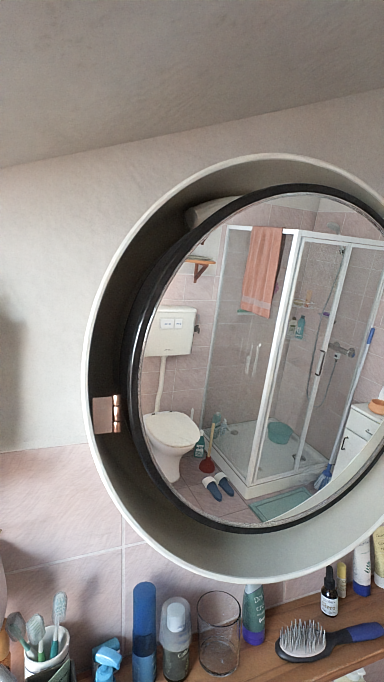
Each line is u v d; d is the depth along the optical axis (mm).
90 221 597
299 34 476
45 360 581
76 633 609
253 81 558
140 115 536
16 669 578
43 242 572
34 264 569
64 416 595
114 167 607
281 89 623
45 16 311
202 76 491
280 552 603
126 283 608
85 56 374
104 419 454
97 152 597
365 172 804
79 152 586
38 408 580
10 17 300
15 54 340
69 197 584
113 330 604
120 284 604
